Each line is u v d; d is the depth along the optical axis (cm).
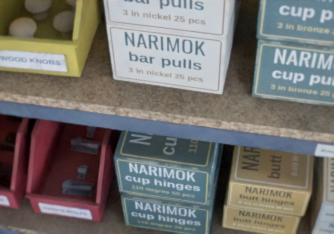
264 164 93.4
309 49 64.4
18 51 72.6
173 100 72.1
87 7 74.6
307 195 90.6
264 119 69.8
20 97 73.7
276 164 93.4
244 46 78.0
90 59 77.1
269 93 71.1
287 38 64.4
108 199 107.4
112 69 73.2
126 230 103.1
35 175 103.1
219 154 101.2
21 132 101.8
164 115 71.1
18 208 106.0
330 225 97.3
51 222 104.4
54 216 105.2
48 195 107.7
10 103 75.0
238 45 78.1
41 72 75.1
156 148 89.8
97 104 72.0
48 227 103.7
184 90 73.1
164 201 95.3
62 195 107.6
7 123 119.2
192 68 70.0
